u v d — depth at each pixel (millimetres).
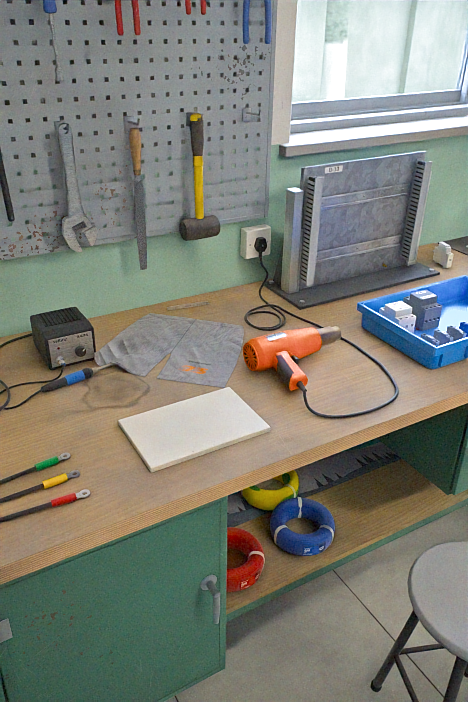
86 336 1435
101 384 1389
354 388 1391
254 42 1575
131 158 1544
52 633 1127
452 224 2283
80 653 1189
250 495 1890
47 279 1593
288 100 1717
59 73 1328
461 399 1392
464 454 1599
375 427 1275
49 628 1118
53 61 1382
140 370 1438
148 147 1554
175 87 1523
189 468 1145
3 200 1437
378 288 1863
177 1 1459
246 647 1713
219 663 1445
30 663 1133
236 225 1810
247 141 1686
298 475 2046
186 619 1311
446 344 1431
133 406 1316
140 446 1180
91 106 1444
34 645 1118
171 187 1654
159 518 1072
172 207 1659
